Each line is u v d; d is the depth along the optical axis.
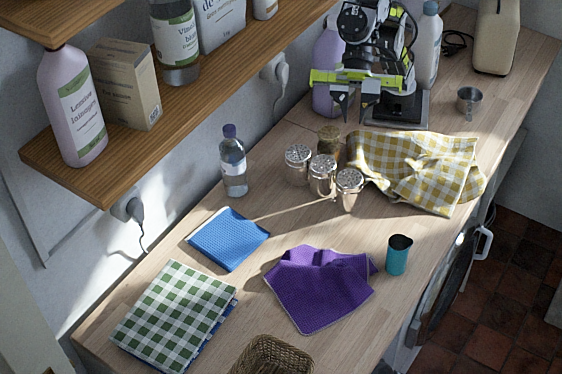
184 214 1.737
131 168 1.098
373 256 1.571
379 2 1.281
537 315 2.459
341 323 1.447
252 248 1.592
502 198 2.831
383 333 1.424
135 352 1.349
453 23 2.254
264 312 1.475
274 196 1.717
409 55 2.124
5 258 0.993
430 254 1.567
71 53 0.982
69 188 1.097
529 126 2.508
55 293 1.396
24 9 0.868
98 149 1.115
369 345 1.405
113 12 1.222
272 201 1.706
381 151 1.776
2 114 1.085
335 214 1.667
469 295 2.545
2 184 1.146
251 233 1.621
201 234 1.624
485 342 2.393
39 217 1.266
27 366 1.140
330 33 1.758
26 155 1.133
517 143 2.466
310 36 1.948
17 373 1.122
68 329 1.484
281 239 1.619
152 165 1.132
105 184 1.074
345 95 1.312
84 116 1.051
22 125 1.136
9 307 1.043
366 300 1.474
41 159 1.123
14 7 0.875
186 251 1.604
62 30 0.835
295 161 1.674
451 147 1.745
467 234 1.923
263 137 1.875
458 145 1.740
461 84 2.013
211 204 1.707
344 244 1.600
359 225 1.639
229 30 1.329
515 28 1.879
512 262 2.644
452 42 2.172
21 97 1.108
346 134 1.870
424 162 1.723
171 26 1.138
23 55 1.074
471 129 1.867
